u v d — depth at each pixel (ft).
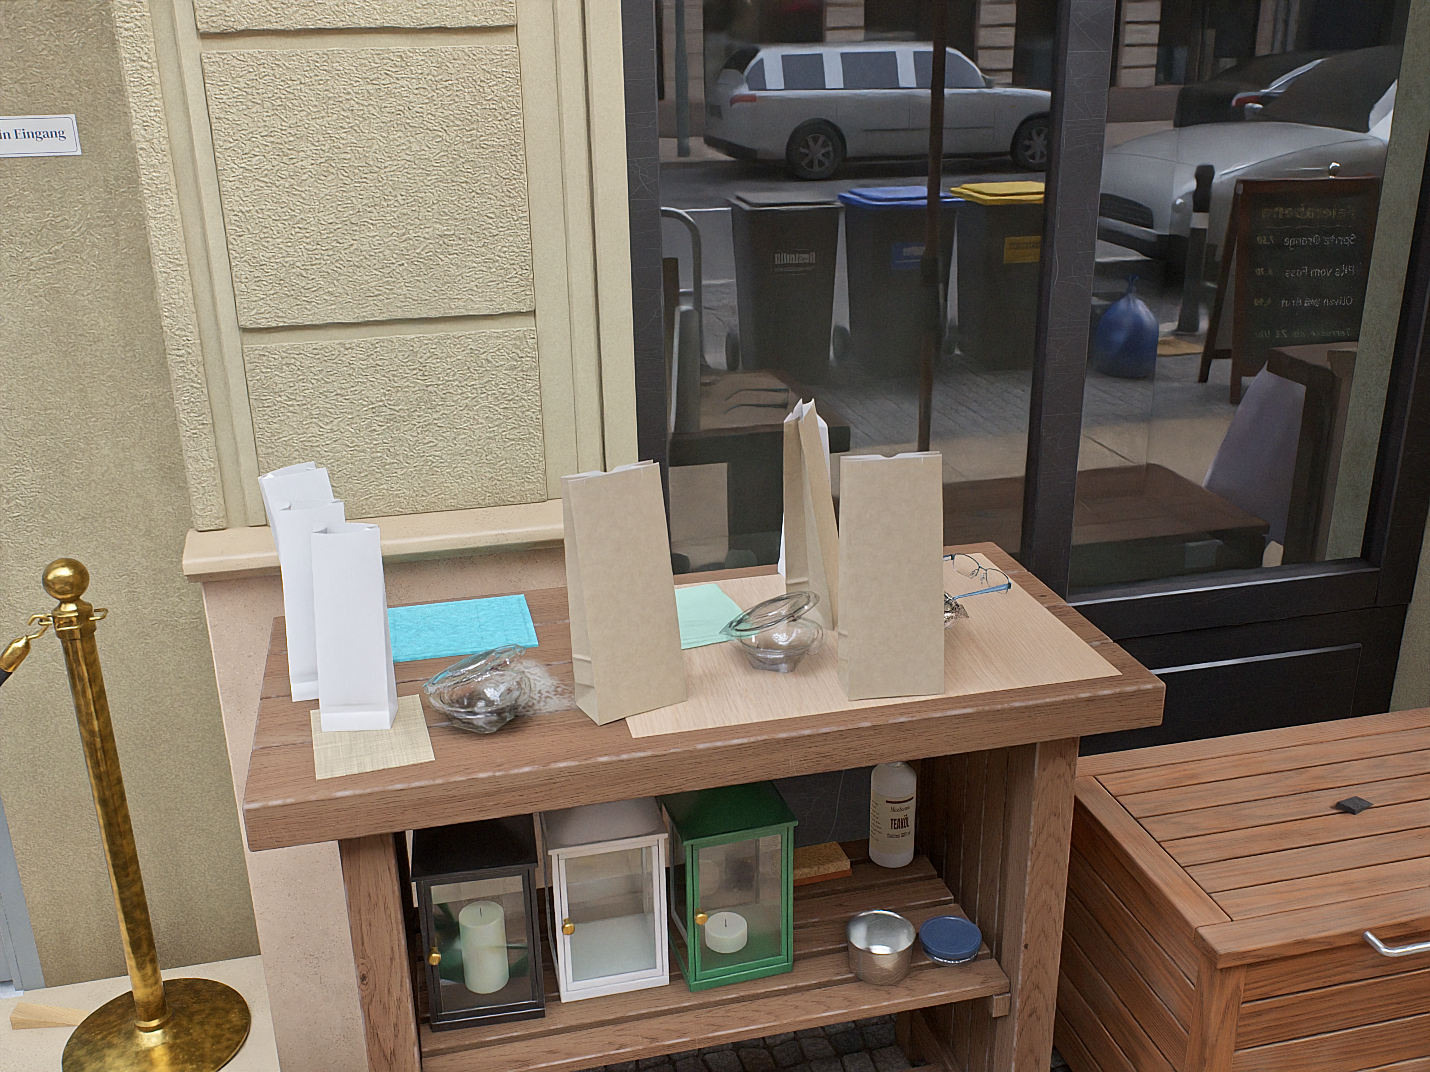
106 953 8.486
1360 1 10.548
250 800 4.803
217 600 6.450
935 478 5.303
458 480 6.621
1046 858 5.874
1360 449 9.594
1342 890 6.183
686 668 5.729
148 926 7.700
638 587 5.264
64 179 6.951
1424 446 8.814
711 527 13.381
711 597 6.394
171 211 5.914
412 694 5.551
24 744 7.908
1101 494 14.307
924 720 5.321
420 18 5.879
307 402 6.323
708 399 12.920
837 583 6.194
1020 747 5.823
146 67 5.702
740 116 12.084
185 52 5.726
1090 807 6.853
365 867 5.110
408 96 5.975
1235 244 12.412
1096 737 8.994
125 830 7.446
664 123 11.950
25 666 7.755
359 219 6.102
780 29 11.909
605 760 5.048
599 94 6.168
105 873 8.302
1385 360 9.264
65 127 6.867
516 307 6.401
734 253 12.496
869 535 5.303
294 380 6.275
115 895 7.557
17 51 6.709
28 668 7.763
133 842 7.519
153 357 7.347
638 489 5.214
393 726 5.288
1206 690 9.077
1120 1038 6.850
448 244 6.230
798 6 11.878
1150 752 7.357
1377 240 9.227
